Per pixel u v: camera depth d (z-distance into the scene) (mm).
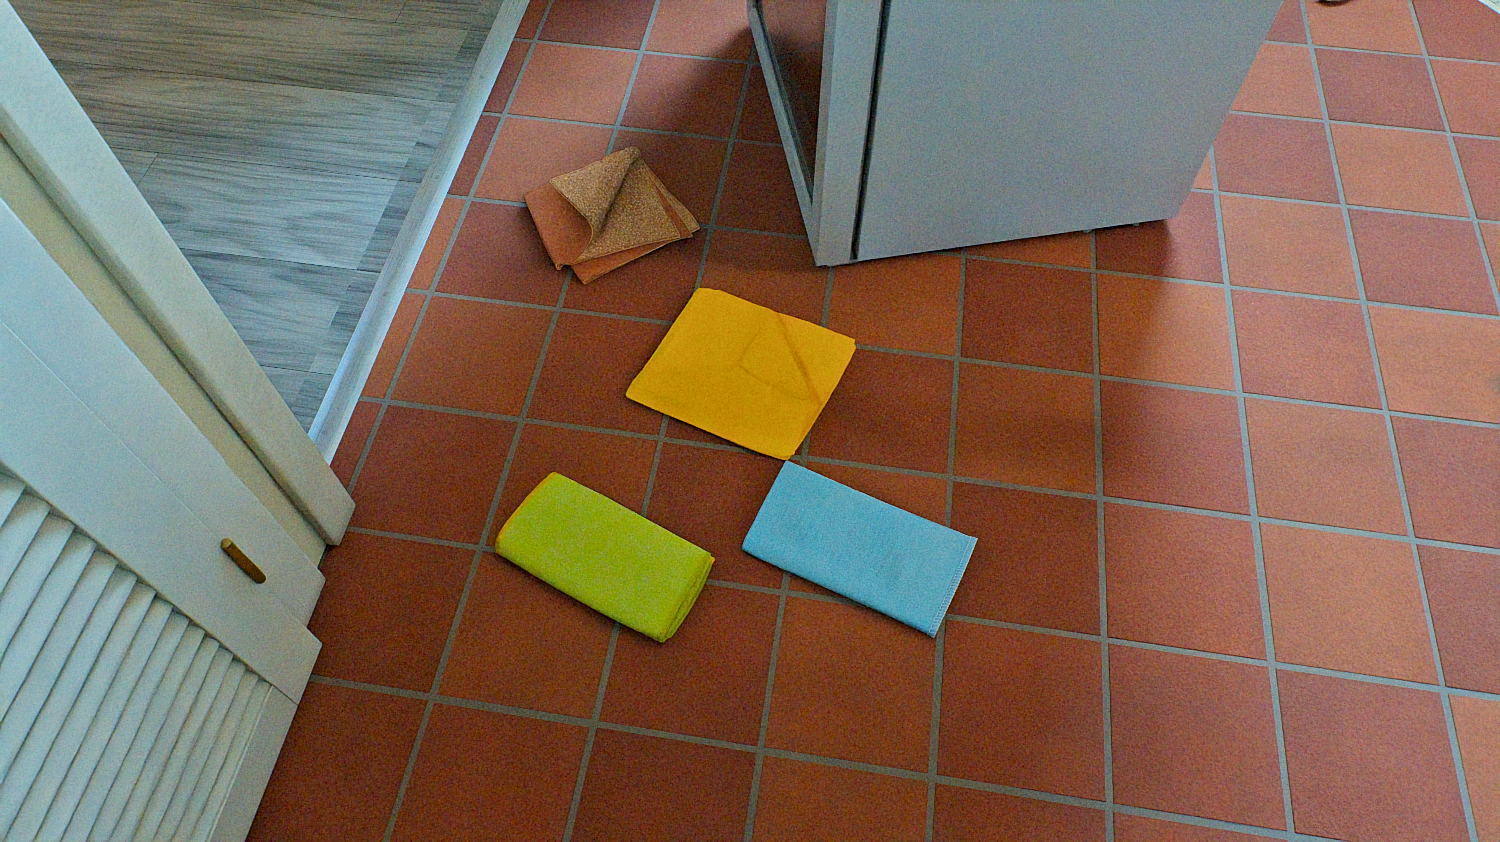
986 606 1016
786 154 1322
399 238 1276
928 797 921
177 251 740
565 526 1038
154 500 710
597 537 1031
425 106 1407
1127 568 1036
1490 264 1248
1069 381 1158
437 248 1270
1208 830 903
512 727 955
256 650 868
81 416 631
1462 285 1230
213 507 825
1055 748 942
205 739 819
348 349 1186
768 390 1140
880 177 1121
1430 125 1376
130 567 695
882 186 1133
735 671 982
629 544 1026
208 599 789
